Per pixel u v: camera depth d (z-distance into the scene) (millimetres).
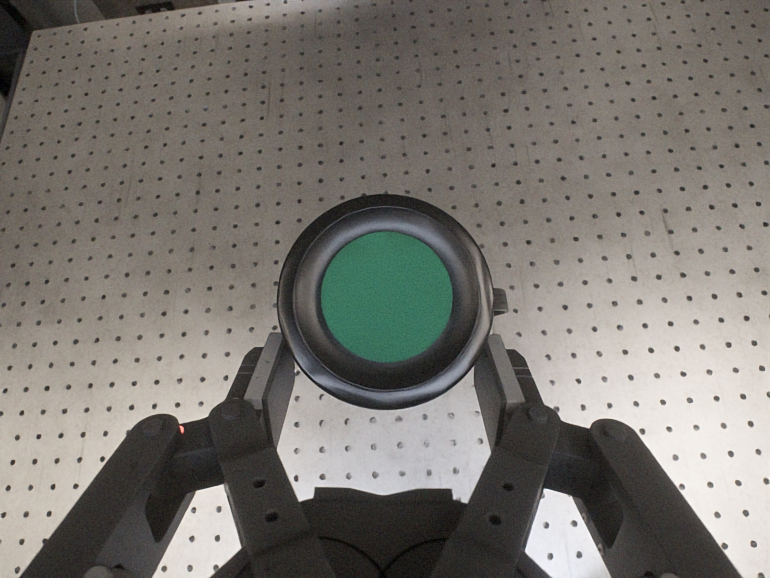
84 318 532
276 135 592
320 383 143
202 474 124
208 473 125
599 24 606
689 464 429
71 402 500
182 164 590
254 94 617
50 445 487
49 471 478
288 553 83
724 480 421
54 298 544
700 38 586
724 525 410
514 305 493
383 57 618
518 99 578
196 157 592
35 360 520
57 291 546
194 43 658
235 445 115
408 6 645
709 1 604
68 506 465
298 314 139
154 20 681
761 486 417
